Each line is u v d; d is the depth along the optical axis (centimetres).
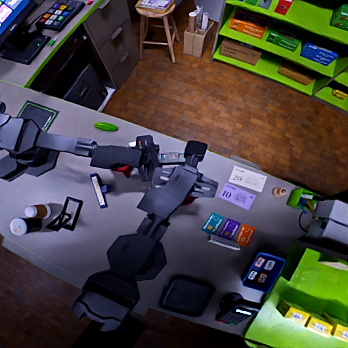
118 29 139.5
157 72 200.4
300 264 69.5
